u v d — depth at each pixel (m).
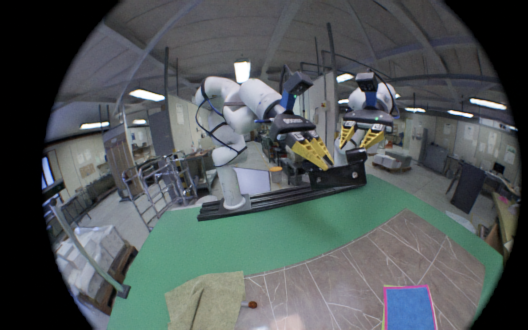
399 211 0.545
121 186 2.119
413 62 1.384
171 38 0.898
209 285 0.298
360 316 0.191
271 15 1.015
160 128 1.630
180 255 0.390
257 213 0.664
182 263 0.358
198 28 0.951
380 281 0.267
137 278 0.231
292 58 2.527
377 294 0.232
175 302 0.215
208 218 0.607
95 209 1.515
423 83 1.953
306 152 0.219
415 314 0.122
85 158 1.417
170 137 1.717
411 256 0.300
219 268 0.367
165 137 1.722
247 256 0.423
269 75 3.273
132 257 0.853
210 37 1.268
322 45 1.843
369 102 0.237
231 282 0.320
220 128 0.544
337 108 1.736
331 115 1.876
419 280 0.207
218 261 0.393
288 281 0.330
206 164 3.270
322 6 0.780
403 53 1.135
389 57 1.463
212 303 0.244
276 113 0.245
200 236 0.502
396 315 0.150
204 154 2.176
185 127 2.236
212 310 0.226
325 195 0.766
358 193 0.770
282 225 0.574
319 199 0.750
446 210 1.198
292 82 0.198
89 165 1.633
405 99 4.046
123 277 0.546
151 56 0.927
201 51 1.593
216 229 0.552
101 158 2.272
